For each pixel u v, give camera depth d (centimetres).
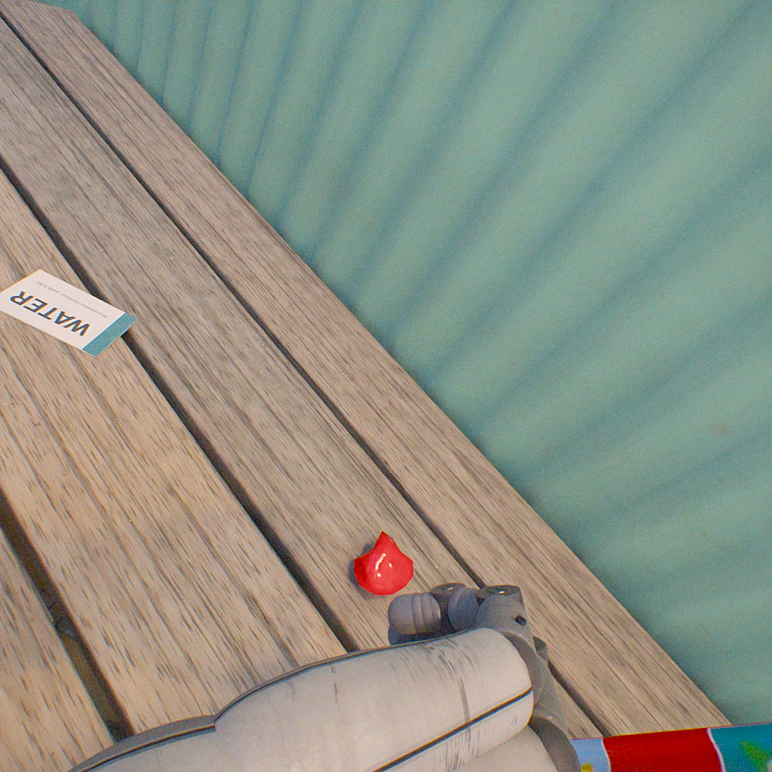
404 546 37.5
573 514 48.0
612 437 41.5
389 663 8.6
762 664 39.5
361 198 51.5
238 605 29.2
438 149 43.8
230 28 56.9
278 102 54.3
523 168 39.1
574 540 47.9
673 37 31.5
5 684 22.4
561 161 37.9
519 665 9.3
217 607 28.6
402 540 37.8
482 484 46.2
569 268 39.7
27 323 35.1
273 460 37.2
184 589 28.5
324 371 46.4
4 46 58.5
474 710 8.4
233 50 58.4
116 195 49.6
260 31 53.3
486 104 39.9
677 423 38.2
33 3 69.6
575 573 44.0
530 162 38.7
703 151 32.1
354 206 52.3
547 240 40.7
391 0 42.7
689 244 33.9
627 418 40.5
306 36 49.4
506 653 9.3
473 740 8.2
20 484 28.1
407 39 43.3
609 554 45.5
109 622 25.8
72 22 71.3
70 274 40.1
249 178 63.1
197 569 29.5
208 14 58.8
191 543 30.4
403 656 8.8
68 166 49.1
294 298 51.9
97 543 28.0
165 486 32.0
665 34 31.5
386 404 47.4
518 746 8.9
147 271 44.4
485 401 50.5
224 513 32.6
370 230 53.5
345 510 37.2
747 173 31.1
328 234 56.0
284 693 7.8
